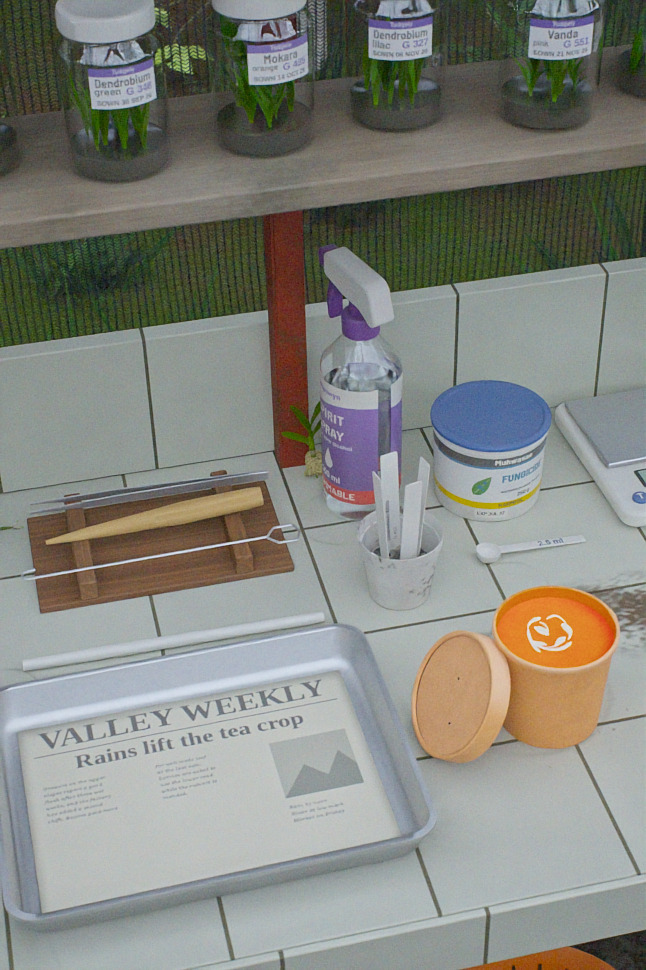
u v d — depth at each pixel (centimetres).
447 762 126.2
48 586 142.6
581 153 122.0
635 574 143.4
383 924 114.1
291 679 133.2
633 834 120.1
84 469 155.2
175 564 144.6
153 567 144.4
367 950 114.0
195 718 129.9
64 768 125.9
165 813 122.0
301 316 146.8
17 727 129.7
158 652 136.8
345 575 144.2
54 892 116.4
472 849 119.3
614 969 169.8
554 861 118.2
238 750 127.0
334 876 117.6
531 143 122.7
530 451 145.6
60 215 115.2
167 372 150.7
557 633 125.2
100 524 144.5
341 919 114.5
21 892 116.1
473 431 146.1
